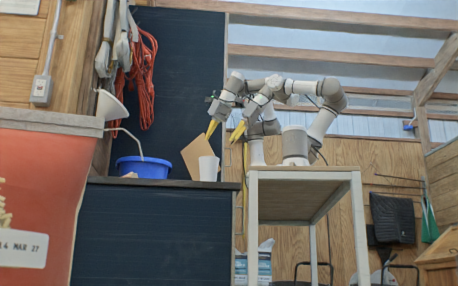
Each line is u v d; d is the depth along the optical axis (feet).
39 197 1.626
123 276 4.741
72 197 1.834
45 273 1.601
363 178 18.060
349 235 17.159
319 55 17.913
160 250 4.875
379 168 18.288
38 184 1.637
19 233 1.534
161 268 4.809
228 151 17.892
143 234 4.918
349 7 16.396
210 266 4.868
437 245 14.288
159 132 7.348
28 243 1.554
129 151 7.180
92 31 5.788
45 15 5.451
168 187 5.135
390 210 16.748
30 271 1.538
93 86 5.689
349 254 16.896
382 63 18.086
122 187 5.081
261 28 17.140
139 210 5.007
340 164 18.178
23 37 5.312
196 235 4.972
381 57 18.180
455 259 12.226
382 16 16.560
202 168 5.410
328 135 18.547
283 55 17.742
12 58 5.207
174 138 7.336
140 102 6.870
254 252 3.889
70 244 1.858
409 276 16.827
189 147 6.343
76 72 5.301
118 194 5.048
